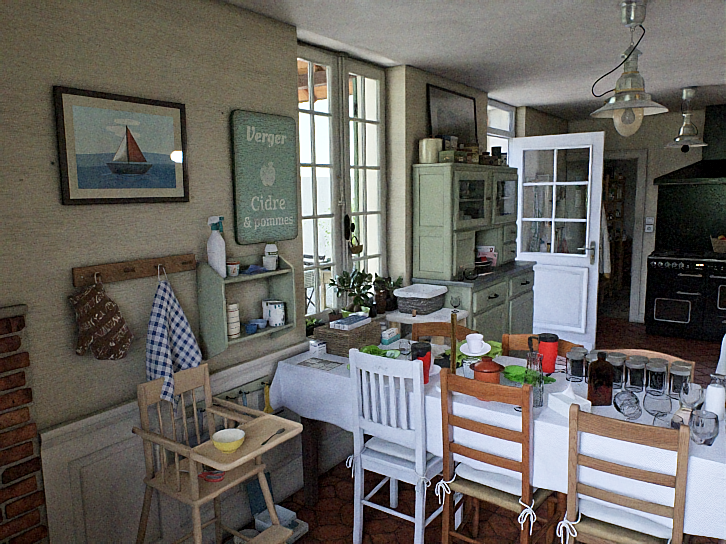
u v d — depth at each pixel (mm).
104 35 1990
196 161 2353
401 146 3753
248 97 2566
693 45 3284
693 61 3704
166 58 2202
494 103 5171
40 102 1829
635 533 1870
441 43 3151
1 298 1774
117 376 2123
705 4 2547
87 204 1967
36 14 1801
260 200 2644
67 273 1940
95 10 1957
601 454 1905
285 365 2758
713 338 5731
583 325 5357
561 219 5382
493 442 2146
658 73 4077
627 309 7375
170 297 2195
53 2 1841
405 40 3077
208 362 2481
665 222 6334
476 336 2609
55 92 1845
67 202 1905
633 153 6431
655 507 1770
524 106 5578
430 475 2367
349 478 3134
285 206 2789
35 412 1869
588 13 2652
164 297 2168
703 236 6134
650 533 1839
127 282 2130
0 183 1749
